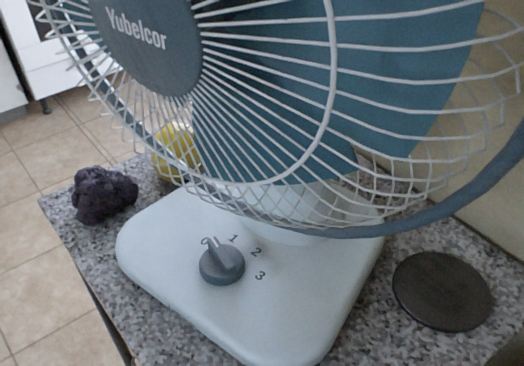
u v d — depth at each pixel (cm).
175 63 23.0
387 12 21.0
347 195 50.5
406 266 46.9
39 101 207.8
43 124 206.5
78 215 49.8
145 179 57.0
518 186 45.2
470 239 50.1
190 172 30.2
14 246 158.4
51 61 190.9
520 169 44.2
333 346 41.6
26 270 151.4
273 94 29.2
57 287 146.8
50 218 52.7
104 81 39.4
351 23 22.1
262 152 31.9
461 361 40.5
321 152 30.2
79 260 48.5
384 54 21.6
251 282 42.8
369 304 44.6
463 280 45.5
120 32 24.4
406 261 47.4
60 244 159.0
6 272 150.9
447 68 20.1
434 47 16.2
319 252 45.1
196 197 50.5
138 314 44.0
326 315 40.4
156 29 22.3
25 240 160.2
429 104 21.0
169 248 45.6
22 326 137.3
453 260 47.4
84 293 145.2
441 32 19.8
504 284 46.0
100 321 138.3
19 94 196.2
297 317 40.2
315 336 39.0
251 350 38.2
